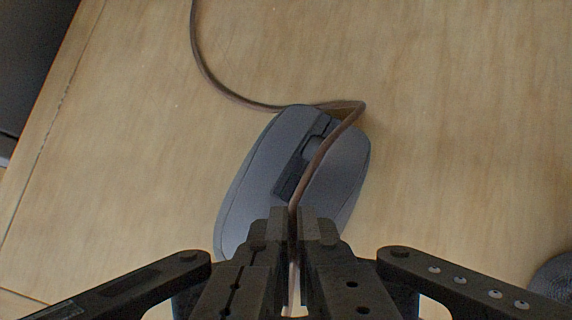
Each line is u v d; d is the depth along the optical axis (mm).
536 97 215
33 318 74
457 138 213
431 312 193
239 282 77
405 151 213
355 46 231
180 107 230
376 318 63
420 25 231
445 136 214
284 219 131
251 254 101
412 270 89
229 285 76
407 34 230
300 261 114
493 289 80
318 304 81
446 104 218
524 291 78
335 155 191
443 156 211
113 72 239
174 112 229
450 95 219
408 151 213
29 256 215
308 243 107
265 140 198
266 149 194
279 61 232
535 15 227
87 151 227
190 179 219
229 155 220
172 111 229
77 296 82
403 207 206
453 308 81
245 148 221
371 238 204
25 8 236
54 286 210
